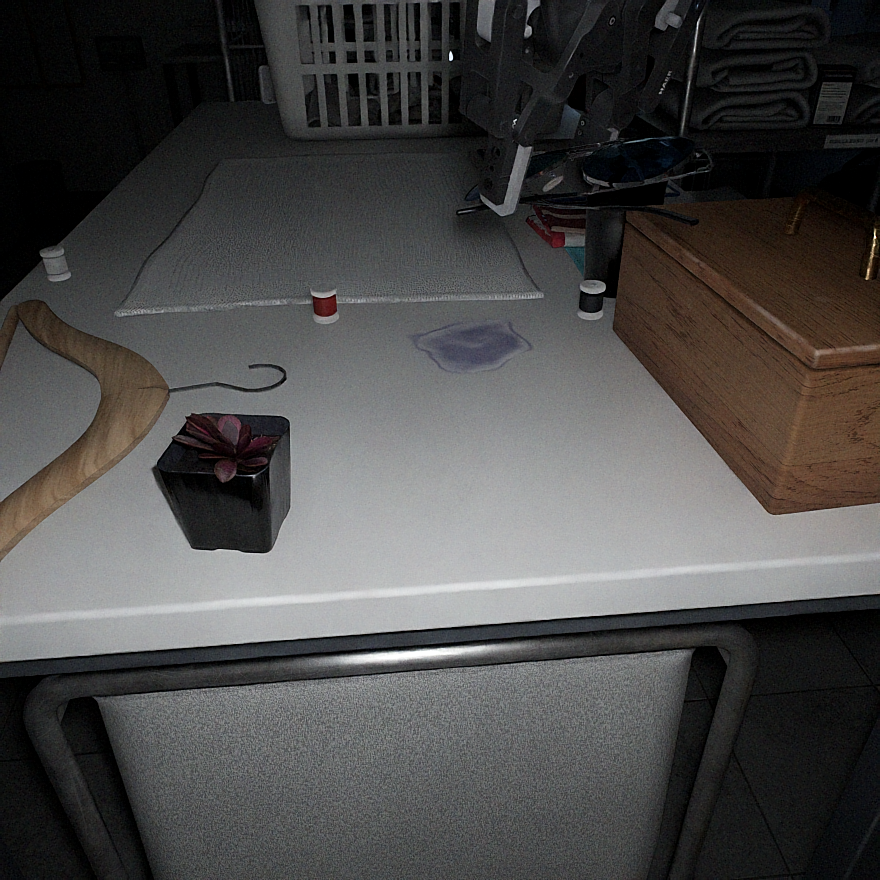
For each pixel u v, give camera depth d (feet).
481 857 2.422
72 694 1.758
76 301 2.431
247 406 1.860
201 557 1.398
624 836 2.436
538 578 1.345
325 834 2.282
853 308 1.435
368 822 2.271
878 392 1.355
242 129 4.742
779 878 3.855
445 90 4.286
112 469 1.639
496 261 2.652
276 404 1.867
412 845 2.353
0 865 1.884
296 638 1.359
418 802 2.244
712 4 5.493
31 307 2.294
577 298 2.408
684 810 4.163
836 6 11.785
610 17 1.083
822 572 1.392
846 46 5.397
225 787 2.126
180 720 1.971
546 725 2.118
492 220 3.050
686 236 1.800
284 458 1.419
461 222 3.046
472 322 2.263
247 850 2.287
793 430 1.378
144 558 1.398
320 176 3.689
